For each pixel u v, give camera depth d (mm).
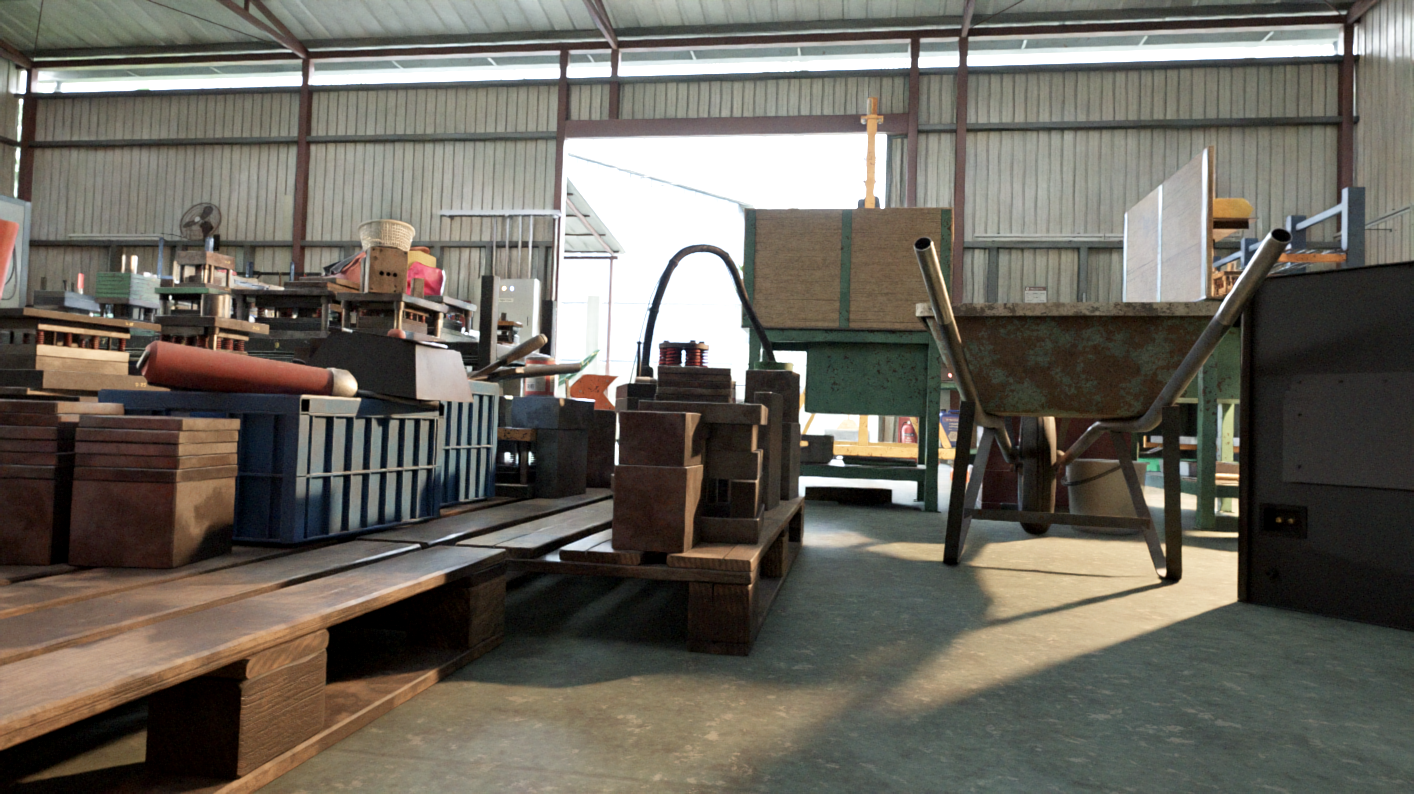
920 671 1213
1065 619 1590
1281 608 1759
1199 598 1848
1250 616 1675
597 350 13221
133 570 1025
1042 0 9216
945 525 3123
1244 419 1832
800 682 1141
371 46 10546
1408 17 8095
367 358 1419
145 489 1043
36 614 798
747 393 2338
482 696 1040
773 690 1103
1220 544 2831
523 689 1072
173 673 663
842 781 826
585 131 10106
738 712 1014
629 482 1323
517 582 1738
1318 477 1717
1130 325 2052
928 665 1245
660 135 9967
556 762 848
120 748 847
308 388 1307
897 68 9584
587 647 1280
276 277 10752
